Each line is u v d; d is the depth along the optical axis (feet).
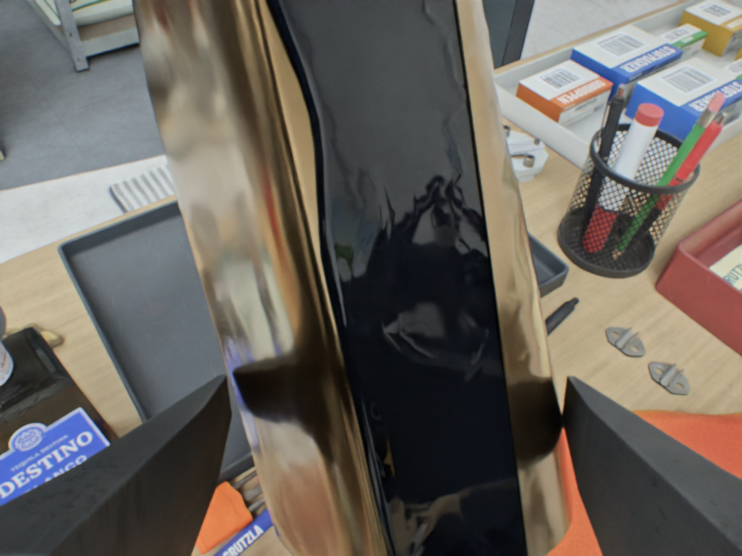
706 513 0.250
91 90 7.753
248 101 0.253
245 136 0.262
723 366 1.487
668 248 1.758
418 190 0.288
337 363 0.285
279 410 0.348
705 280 1.494
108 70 8.090
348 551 0.335
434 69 0.280
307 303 0.278
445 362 0.316
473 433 0.337
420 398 0.312
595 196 1.538
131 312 1.499
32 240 5.950
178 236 1.682
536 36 3.856
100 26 8.084
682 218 1.850
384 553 0.323
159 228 1.699
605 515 0.338
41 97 7.603
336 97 0.257
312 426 0.312
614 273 1.646
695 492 0.265
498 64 4.215
